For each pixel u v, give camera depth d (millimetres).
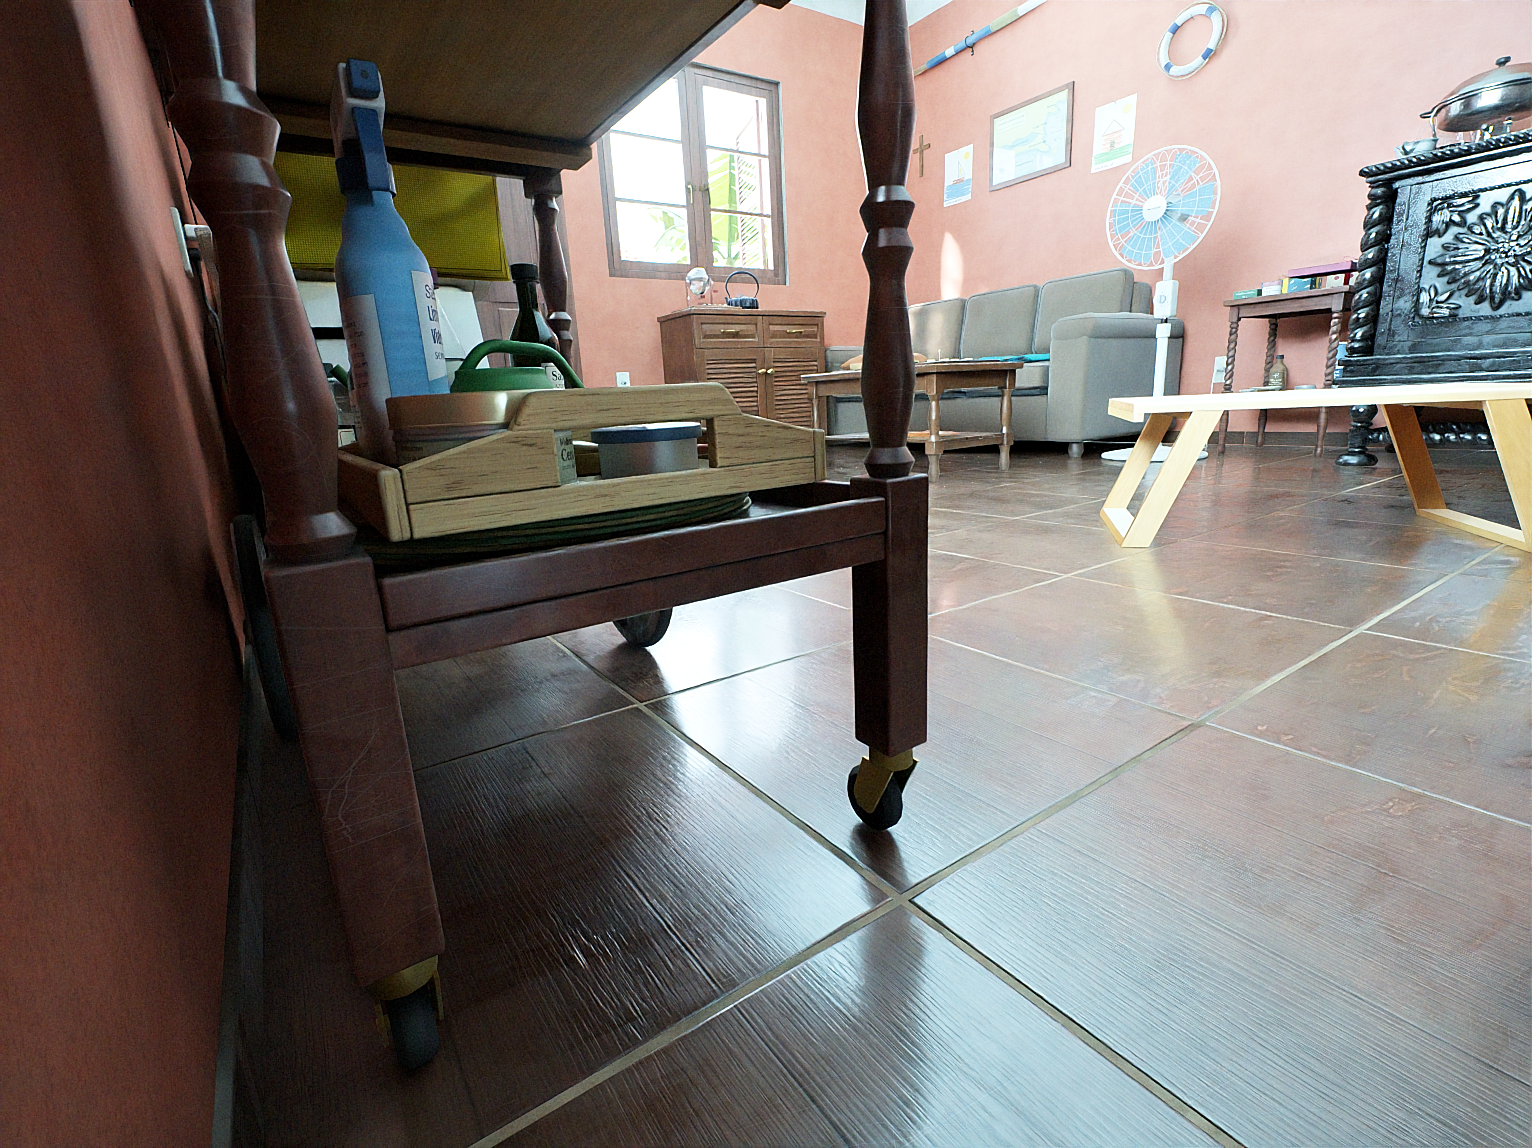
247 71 266
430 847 584
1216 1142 329
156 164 1258
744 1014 410
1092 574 1290
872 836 567
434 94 660
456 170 862
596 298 3802
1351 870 500
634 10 537
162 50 1887
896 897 499
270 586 288
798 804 617
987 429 3544
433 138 725
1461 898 469
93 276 440
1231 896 481
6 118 316
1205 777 624
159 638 401
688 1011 414
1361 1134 328
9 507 220
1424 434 2333
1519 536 1322
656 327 4020
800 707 807
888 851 547
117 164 688
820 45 4294
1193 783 616
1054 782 629
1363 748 657
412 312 472
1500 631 918
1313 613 1022
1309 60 2918
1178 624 1009
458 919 499
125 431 434
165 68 1982
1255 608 1058
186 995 299
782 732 750
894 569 487
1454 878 487
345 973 456
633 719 799
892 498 474
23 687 201
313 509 298
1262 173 3116
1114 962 432
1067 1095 354
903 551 489
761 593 1280
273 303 278
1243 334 3284
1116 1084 358
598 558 366
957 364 2580
